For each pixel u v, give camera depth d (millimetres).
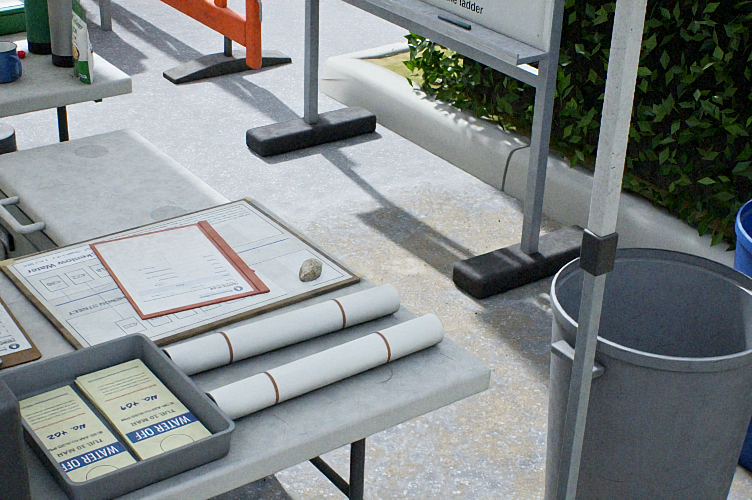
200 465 1740
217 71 5318
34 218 2694
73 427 1802
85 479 1697
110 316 2077
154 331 2039
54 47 3167
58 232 2596
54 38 3154
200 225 2380
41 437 1778
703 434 2429
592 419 2476
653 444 2434
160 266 2230
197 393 1819
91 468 1719
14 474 1585
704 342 2744
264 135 4564
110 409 1830
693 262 2708
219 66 5314
